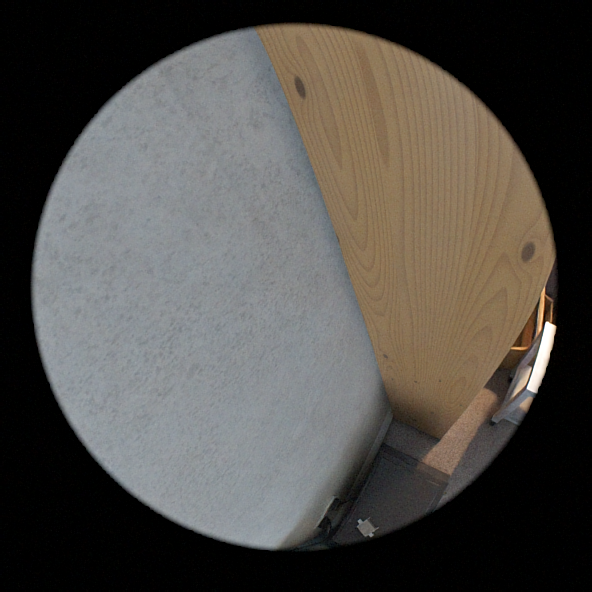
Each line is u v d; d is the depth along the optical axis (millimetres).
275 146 263
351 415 703
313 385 459
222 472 305
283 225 301
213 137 204
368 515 670
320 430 540
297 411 432
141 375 197
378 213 286
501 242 220
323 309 426
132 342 187
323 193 310
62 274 139
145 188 171
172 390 224
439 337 419
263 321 309
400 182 238
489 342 347
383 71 164
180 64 160
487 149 165
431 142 190
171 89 164
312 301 392
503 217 200
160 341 207
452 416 728
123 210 163
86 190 140
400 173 231
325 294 421
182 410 238
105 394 174
